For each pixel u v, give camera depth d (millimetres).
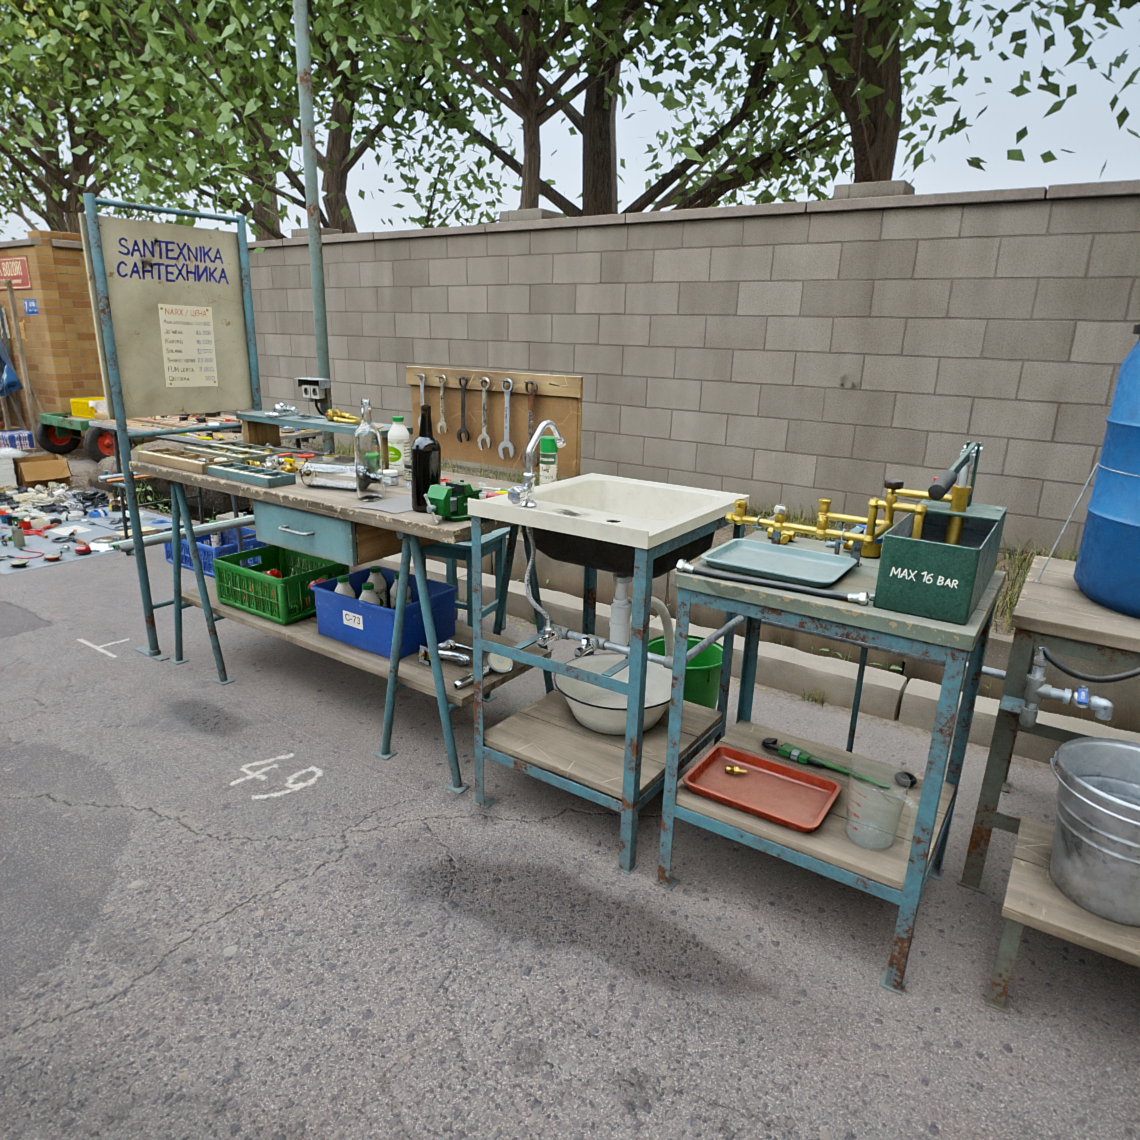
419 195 9416
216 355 3018
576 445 2321
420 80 7721
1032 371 3944
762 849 1650
